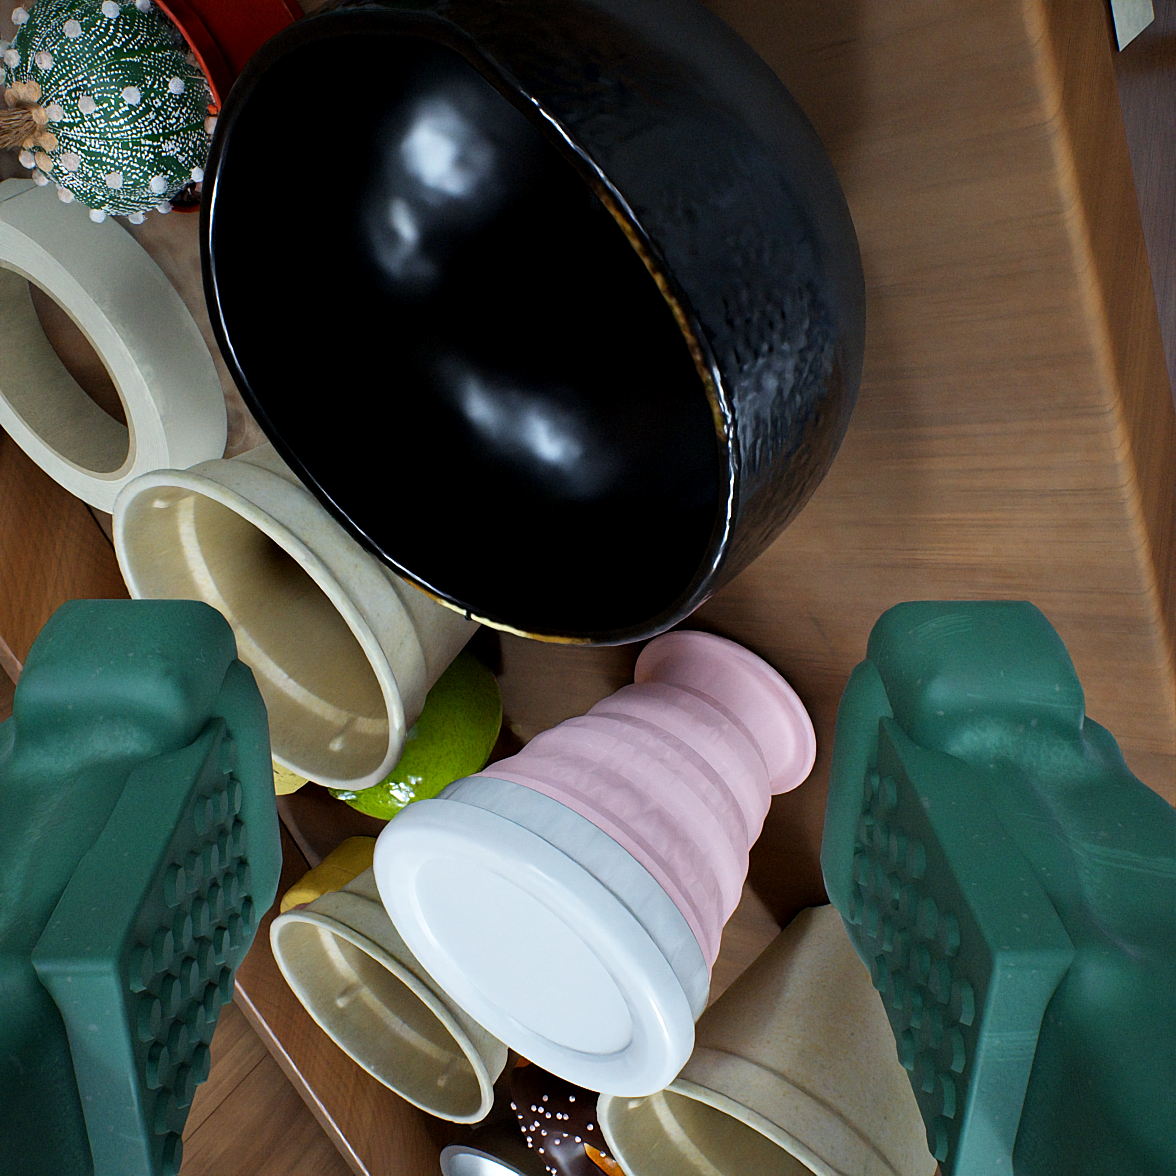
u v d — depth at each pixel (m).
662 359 0.280
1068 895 0.088
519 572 0.276
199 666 0.103
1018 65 0.218
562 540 0.284
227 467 0.300
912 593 0.299
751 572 0.326
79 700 0.099
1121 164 0.240
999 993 0.082
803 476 0.220
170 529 0.337
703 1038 0.348
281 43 0.206
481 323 0.293
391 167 0.271
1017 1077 0.085
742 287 0.191
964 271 0.246
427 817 0.290
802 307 0.201
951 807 0.096
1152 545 0.260
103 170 0.274
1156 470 0.260
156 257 0.398
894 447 0.279
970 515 0.277
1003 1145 0.088
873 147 0.242
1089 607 0.273
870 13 0.228
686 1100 0.384
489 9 0.190
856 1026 0.342
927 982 0.095
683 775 0.309
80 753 0.100
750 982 0.365
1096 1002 0.080
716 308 0.188
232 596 0.357
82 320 0.396
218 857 0.101
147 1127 0.086
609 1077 0.310
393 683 0.291
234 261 0.253
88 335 0.399
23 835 0.093
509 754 0.448
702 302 0.186
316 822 0.582
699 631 0.348
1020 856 0.090
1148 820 0.097
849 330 0.213
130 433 0.419
